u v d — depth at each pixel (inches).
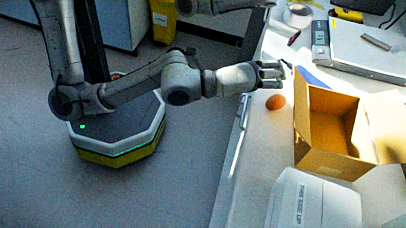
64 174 56.13
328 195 18.10
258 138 24.84
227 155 53.78
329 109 27.23
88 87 26.74
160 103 58.50
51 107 27.58
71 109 26.93
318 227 16.60
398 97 23.03
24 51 78.41
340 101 26.02
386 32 36.72
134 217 52.29
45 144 60.03
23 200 51.79
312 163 22.17
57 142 60.72
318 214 17.15
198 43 91.20
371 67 31.12
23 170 55.59
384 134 21.58
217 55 88.26
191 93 21.89
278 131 25.67
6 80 70.55
